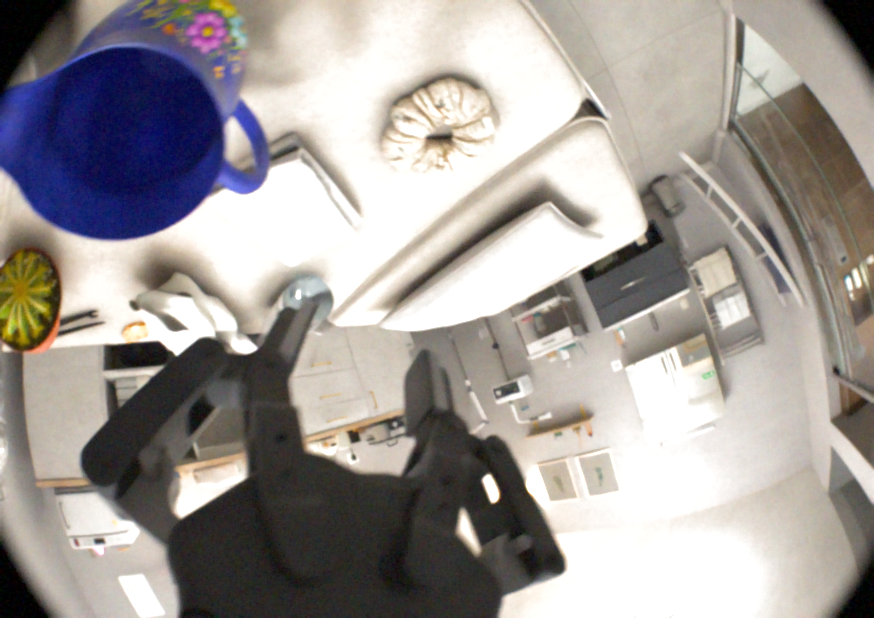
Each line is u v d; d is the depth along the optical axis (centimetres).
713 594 81.2
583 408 255.2
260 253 33.3
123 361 111.8
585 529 246.9
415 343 316.4
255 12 9.4
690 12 46.6
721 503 160.9
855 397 58.4
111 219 7.9
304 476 5.9
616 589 142.7
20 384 47.9
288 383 8.3
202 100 11.6
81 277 18.1
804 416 117.0
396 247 46.6
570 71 23.0
